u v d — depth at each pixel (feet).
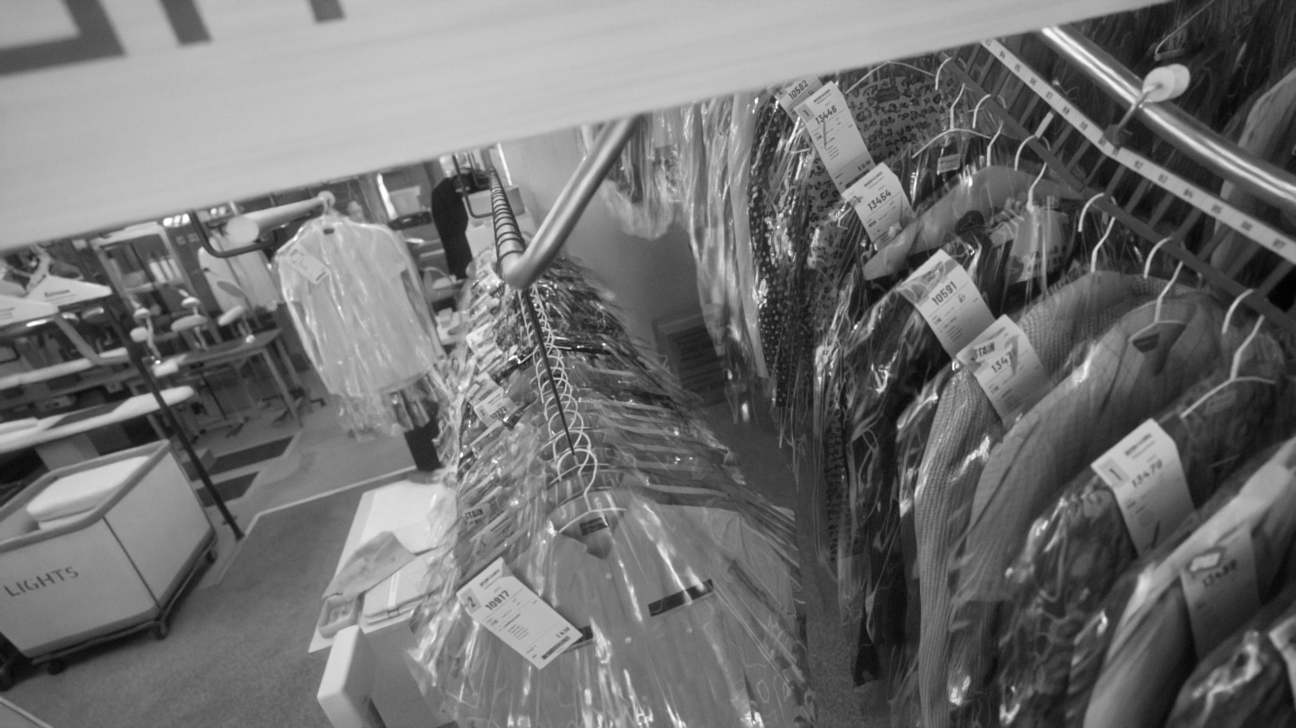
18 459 17.384
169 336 16.714
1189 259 2.061
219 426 17.094
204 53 1.107
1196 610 1.830
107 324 22.864
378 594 6.787
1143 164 2.114
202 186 1.174
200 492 14.233
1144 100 2.031
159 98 1.111
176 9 1.074
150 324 16.370
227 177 1.180
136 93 1.100
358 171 1.237
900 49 1.458
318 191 26.732
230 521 11.845
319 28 1.140
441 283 21.018
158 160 1.142
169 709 8.280
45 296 9.123
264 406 18.995
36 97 1.065
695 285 13.682
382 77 1.193
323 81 1.170
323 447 15.260
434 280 21.652
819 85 3.373
